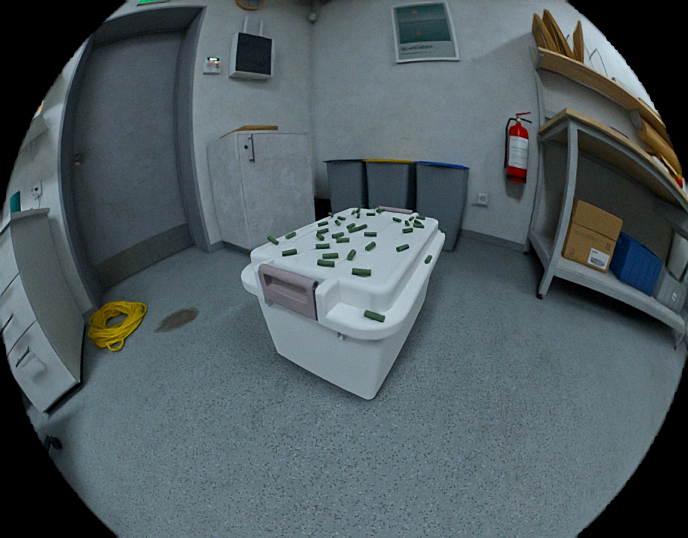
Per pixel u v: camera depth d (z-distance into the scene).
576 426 0.248
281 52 1.178
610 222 0.478
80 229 0.646
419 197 1.234
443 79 1.051
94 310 0.673
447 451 0.342
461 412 0.425
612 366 0.328
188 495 0.200
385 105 1.395
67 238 0.449
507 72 0.747
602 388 0.289
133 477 0.158
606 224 0.502
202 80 0.841
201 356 0.595
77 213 0.596
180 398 0.440
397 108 1.360
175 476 0.231
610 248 0.522
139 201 1.047
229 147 0.968
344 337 0.374
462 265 1.116
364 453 0.365
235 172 1.020
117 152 0.745
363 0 0.834
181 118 0.982
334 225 0.626
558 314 0.673
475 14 0.533
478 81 0.919
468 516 0.182
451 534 0.153
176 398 0.436
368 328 0.311
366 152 1.686
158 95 0.803
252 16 0.747
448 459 0.323
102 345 0.509
